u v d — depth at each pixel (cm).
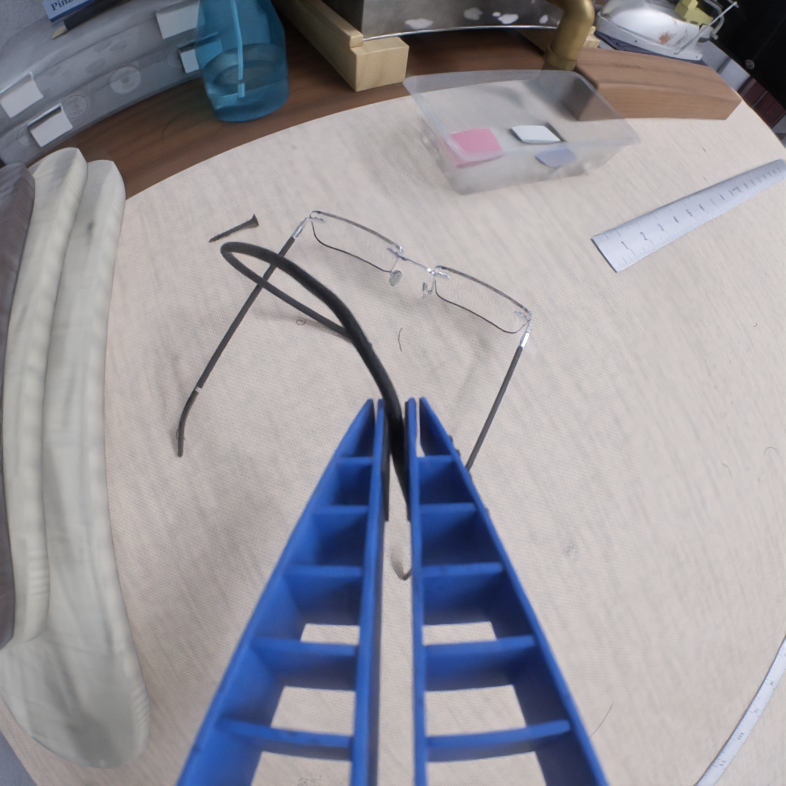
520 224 24.2
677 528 20.5
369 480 9.3
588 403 21.7
